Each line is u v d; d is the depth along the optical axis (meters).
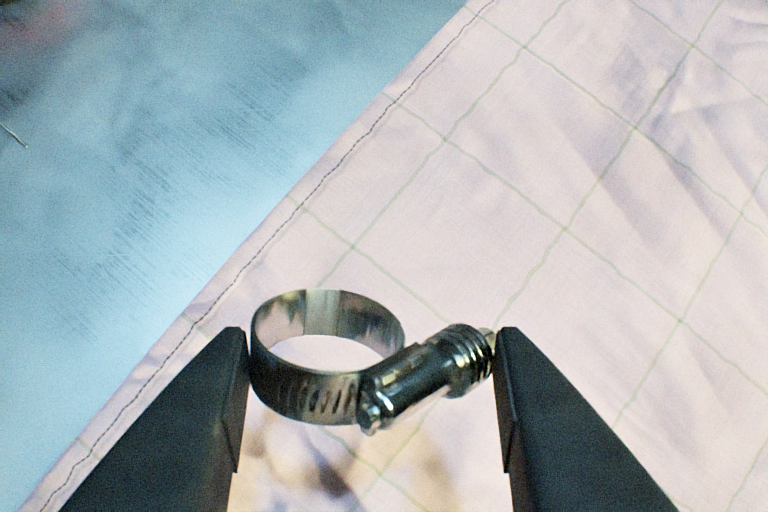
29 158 0.360
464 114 0.386
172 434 0.173
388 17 0.401
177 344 0.338
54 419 0.323
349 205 0.365
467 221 0.368
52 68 0.376
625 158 0.387
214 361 0.194
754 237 0.380
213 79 0.381
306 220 0.361
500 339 0.203
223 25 0.391
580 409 0.180
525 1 0.411
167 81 0.378
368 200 0.367
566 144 0.386
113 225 0.353
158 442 0.171
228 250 0.354
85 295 0.342
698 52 0.413
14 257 0.344
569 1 0.415
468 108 0.387
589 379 0.350
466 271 0.360
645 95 0.400
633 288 0.365
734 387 0.354
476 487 0.331
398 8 0.403
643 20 0.416
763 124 0.403
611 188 0.381
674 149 0.391
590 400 0.347
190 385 0.187
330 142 0.375
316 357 0.342
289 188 0.366
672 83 0.404
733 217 0.383
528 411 0.180
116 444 0.170
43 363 0.330
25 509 0.309
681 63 0.409
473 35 0.401
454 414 0.340
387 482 0.328
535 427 0.175
